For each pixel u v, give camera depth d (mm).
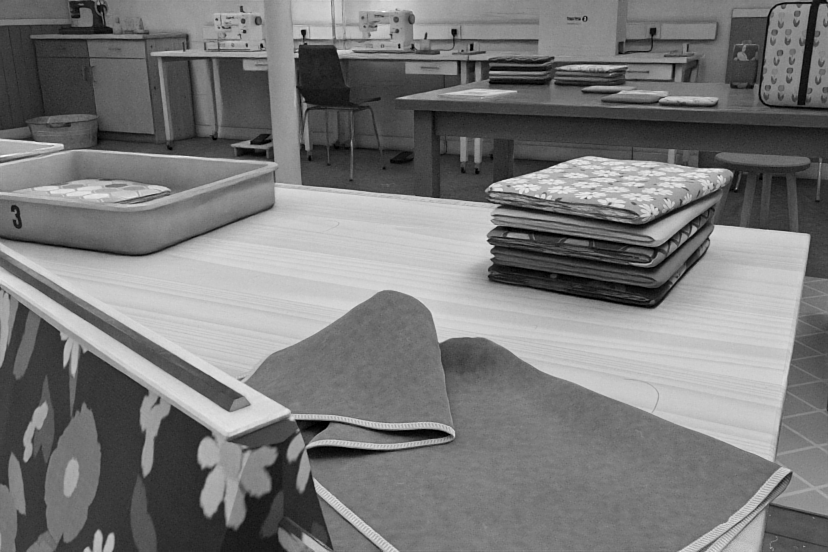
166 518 133
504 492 335
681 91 2403
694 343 488
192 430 131
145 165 910
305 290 592
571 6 4746
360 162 5684
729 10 4865
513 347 486
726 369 453
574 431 383
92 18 7177
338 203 863
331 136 6383
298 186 950
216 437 126
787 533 1605
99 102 6748
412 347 416
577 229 554
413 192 4708
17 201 715
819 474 1797
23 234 724
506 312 543
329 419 380
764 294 570
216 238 734
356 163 5648
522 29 5425
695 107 2007
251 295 583
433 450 369
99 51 6585
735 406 410
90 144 6528
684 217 569
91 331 165
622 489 337
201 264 658
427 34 5336
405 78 5963
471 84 2738
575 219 556
